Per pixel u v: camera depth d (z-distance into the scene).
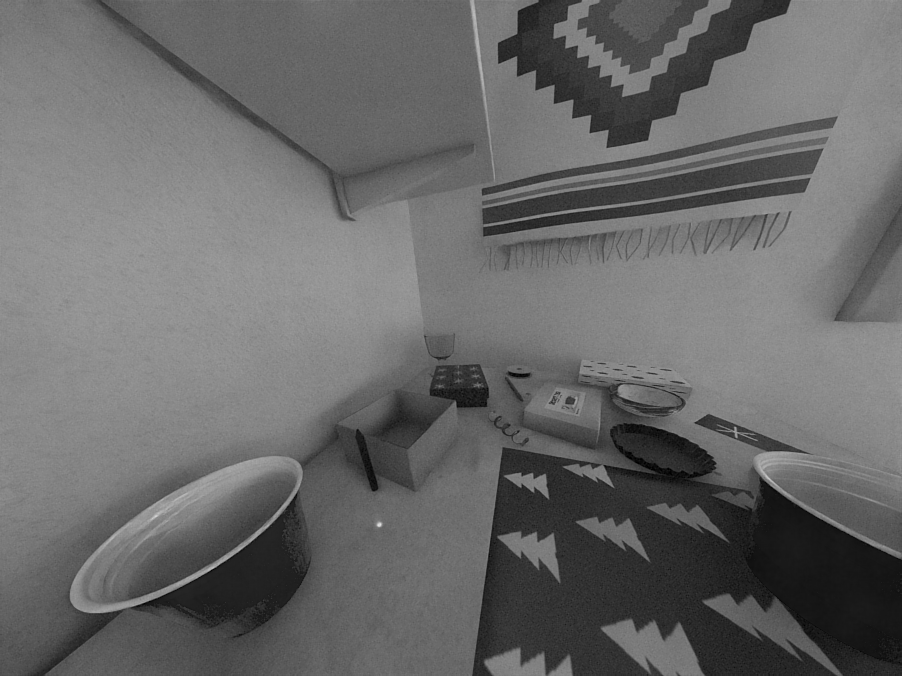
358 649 0.131
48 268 0.135
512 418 0.376
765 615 0.136
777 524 0.136
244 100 0.207
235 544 0.172
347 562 0.175
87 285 0.148
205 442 0.208
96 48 0.149
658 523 0.194
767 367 0.516
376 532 0.198
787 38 0.340
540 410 0.334
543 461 0.274
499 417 0.355
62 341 0.140
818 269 0.435
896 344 0.444
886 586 0.104
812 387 0.507
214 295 0.212
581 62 0.409
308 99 0.209
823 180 0.393
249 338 0.241
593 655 0.124
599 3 0.381
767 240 0.440
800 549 0.127
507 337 0.663
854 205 0.394
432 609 0.146
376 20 0.153
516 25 0.412
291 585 0.152
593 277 0.545
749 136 0.385
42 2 0.132
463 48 0.173
